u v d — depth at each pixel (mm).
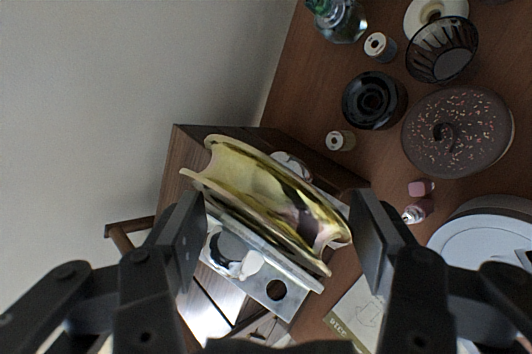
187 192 117
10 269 358
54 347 79
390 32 350
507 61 281
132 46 328
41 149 316
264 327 390
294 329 507
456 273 78
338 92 404
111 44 312
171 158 358
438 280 70
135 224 398
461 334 76
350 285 423
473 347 75
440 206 333
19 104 284
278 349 58
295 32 442
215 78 426
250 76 471
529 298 65
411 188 322
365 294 402
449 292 72
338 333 438
